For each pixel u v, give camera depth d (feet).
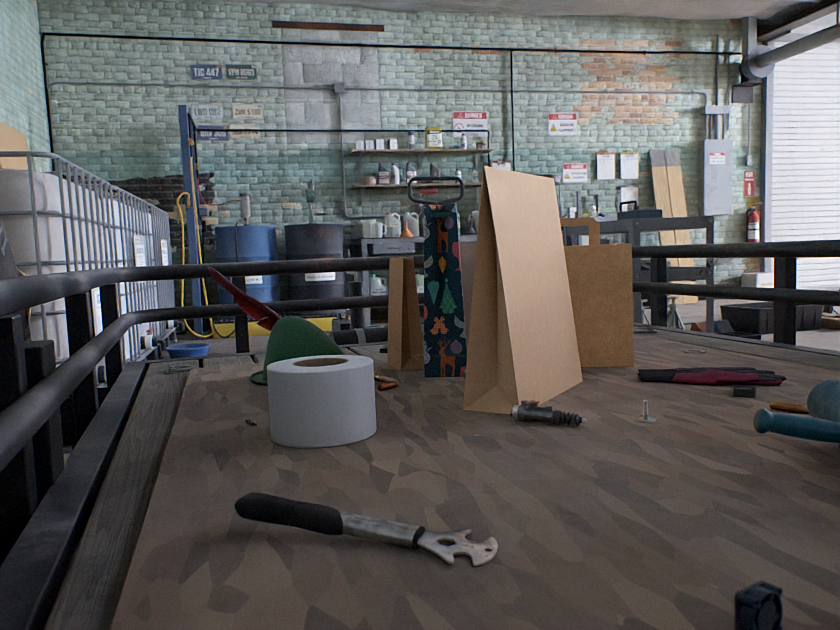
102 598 1.901
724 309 18.389
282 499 2.193
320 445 3.118
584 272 4.919
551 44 25.726
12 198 8.635
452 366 4.726
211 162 23.336
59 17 21.985
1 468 1.794
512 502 2.367
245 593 1.805
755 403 3.655
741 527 2.101
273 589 1.820
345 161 24.348
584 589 1.757
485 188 3.592
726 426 3.228
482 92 25.273
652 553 1.945
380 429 3.405
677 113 27.113
